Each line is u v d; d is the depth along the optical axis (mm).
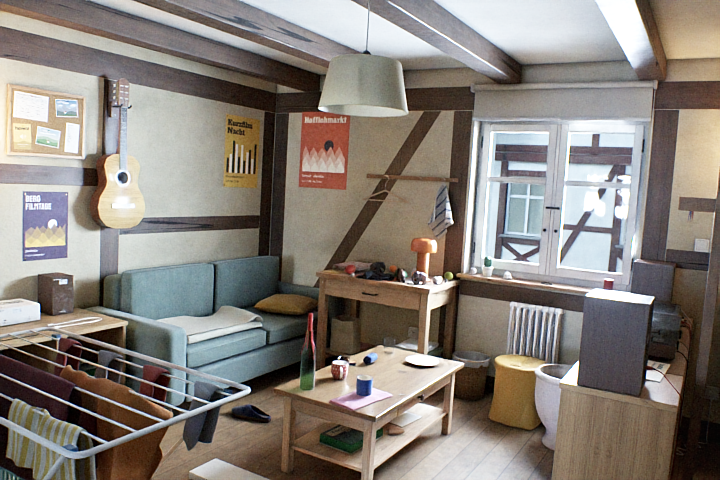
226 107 4817
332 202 5088
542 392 3458
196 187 4627
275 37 3335
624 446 2181
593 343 2219
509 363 3854
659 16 2873
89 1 3180
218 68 4696
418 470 3146
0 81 3262
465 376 4232
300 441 3081
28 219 3488
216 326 4030
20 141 3390
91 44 3725
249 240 5222
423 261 4324
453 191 4518
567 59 3937
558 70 4074
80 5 3136
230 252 5029
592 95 3953
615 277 4045
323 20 3366
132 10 3339
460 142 4469
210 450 3229
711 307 2436
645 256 3852
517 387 3773
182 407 3811
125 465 1547
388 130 4777
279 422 3675
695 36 3162
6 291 3414
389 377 3271
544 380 3429
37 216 3535
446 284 4296
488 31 3386
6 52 3271
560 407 2297
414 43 3783
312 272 5234
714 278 2425
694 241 3699
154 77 4173
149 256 4299
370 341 4966
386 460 3243
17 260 3455
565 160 4176
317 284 5212
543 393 3450
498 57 3759
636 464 2162
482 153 4486
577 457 2272
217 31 3746
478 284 4455
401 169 4735
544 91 4114
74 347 1996
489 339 4434
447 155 4529
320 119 5106
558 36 3386
